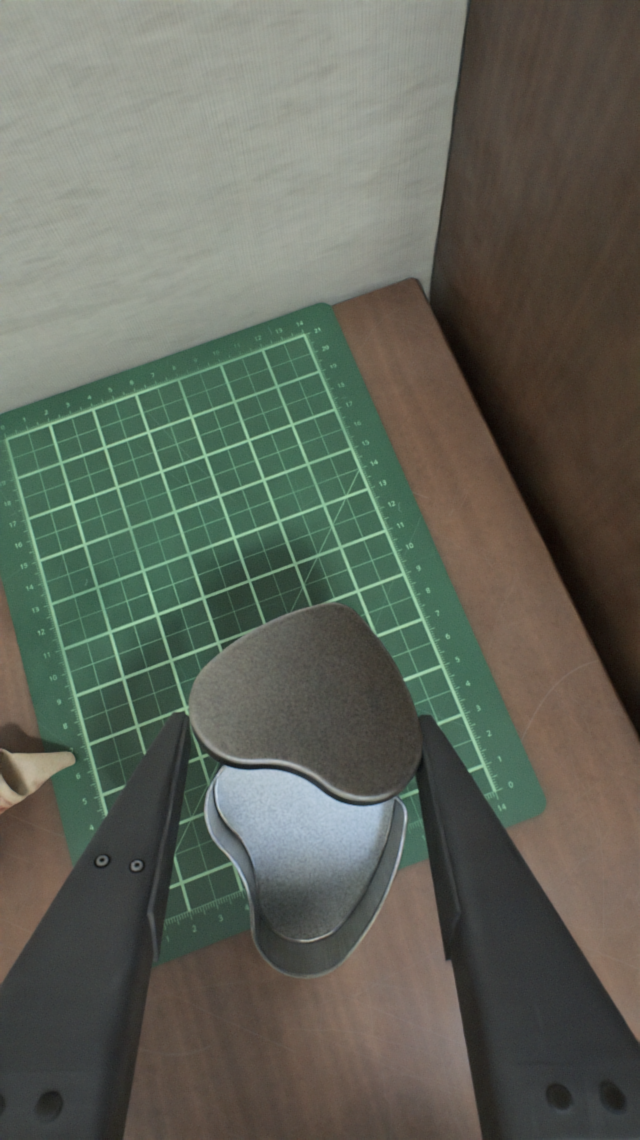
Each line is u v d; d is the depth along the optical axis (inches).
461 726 14.36
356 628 9.36
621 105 8.99
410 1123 12.69
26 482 16.29
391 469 15.92
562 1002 6.13
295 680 8.90
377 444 16.10
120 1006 5.98
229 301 16.13
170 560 15.61
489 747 14.22
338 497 15.81
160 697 14.82
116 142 11.76
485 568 15.31
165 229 13.69
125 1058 5.86
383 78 12.42
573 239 11.08
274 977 13.41
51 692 14.96
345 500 15.78
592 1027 5.97
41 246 13.07
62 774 14.50
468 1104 12.72
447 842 7.53
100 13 9.98
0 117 10.77
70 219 12.77
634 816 13.84
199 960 13.55
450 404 16.38
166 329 16.25
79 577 15.61
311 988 13.33
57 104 10.88
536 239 12.17
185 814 14.17
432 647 14.81
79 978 6.13
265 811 9.49
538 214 11.82
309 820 9.50
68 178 12.04
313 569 15.39
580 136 10.01
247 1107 12.88
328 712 8.74
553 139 10.66
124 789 7.88
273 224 14.52
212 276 15.24
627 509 12.44
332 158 13.56
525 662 14.73
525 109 11.11
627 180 9.37
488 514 15.63
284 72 11.68
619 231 9.91
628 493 12.21
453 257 16.01
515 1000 6.13
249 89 11.73
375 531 15.55
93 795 14.36
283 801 9.51
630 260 9.90
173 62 10.92
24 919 13.90
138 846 7.26
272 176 13.45
